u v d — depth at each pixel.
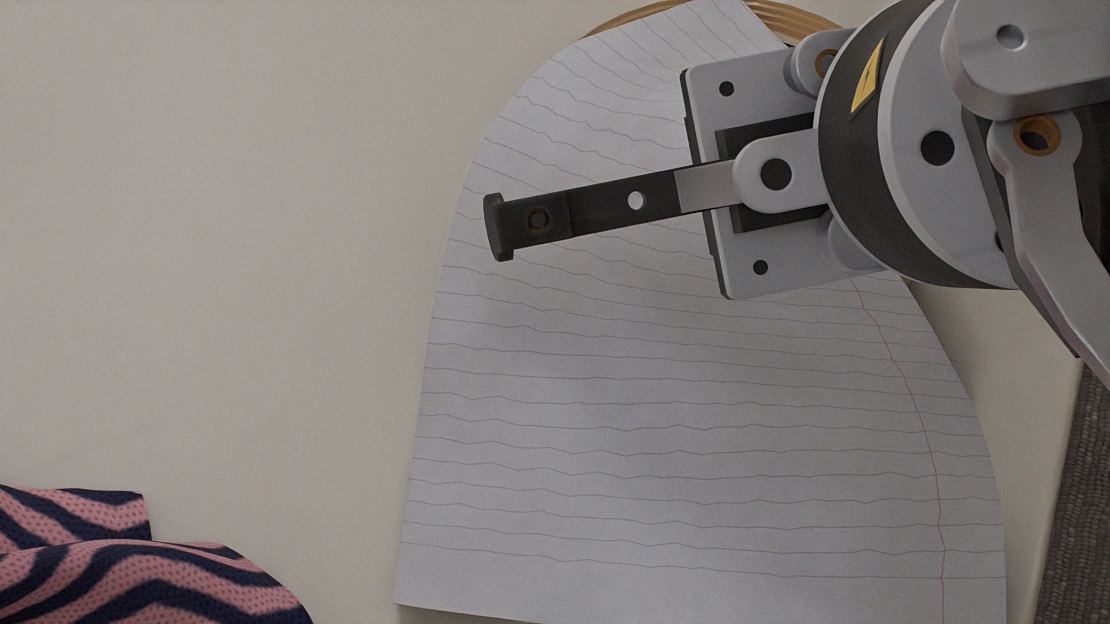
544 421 0.748
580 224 0.553
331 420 0.748
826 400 0.718
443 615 0.714
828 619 0.715
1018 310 0.777
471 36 0.831
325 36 0.830
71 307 0.768
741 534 0.729
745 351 0.716
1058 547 1.622
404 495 0.735
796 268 0.571
